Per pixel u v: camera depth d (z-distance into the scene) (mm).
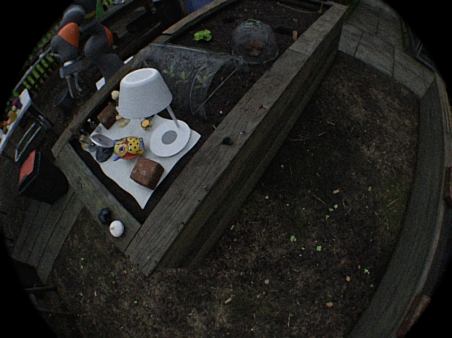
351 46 1839
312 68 1160
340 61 1733
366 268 1034
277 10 1306
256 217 1273
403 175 1208
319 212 1226
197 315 1076
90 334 1032
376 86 1553
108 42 1040
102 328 1058
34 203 1611
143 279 1201
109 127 986
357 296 972
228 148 755
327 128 1445
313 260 1118
